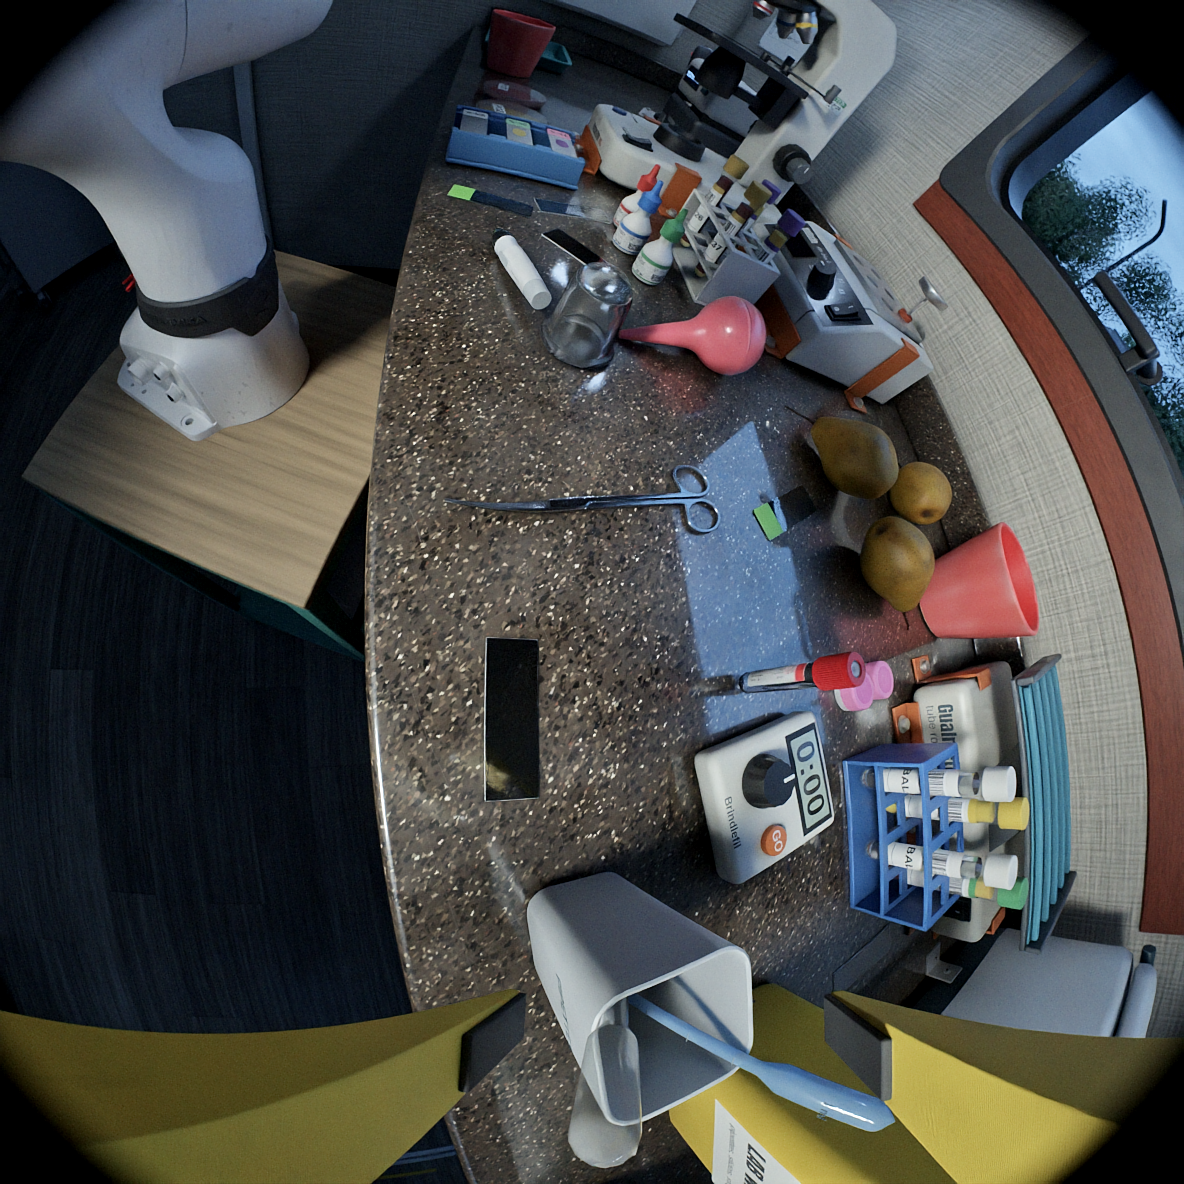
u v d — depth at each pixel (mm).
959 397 388
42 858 472
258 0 66
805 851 226
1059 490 294
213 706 780
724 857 188
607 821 188
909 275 410
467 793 169
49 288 702
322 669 906
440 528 196
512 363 238
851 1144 68
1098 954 149
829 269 310
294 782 813
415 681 174
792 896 214
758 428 311
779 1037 140
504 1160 113
